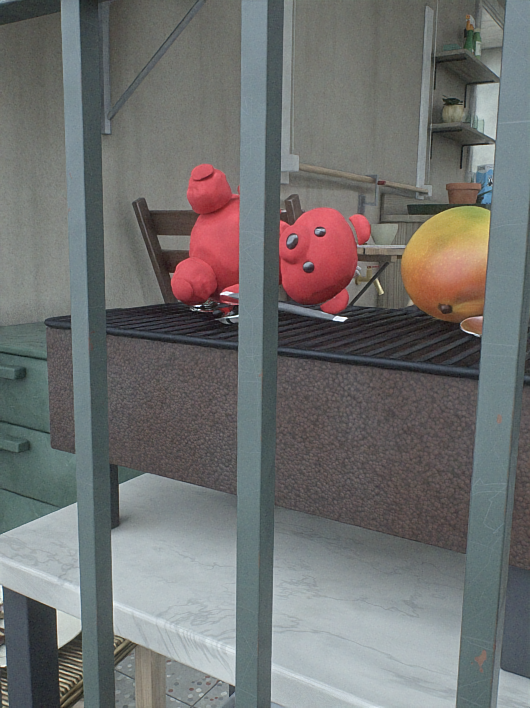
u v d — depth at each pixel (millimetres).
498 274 246
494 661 268
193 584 476
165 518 587
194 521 581
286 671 384
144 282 1655
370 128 2683
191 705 1114
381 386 387
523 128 235
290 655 397
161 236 1690
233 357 439
